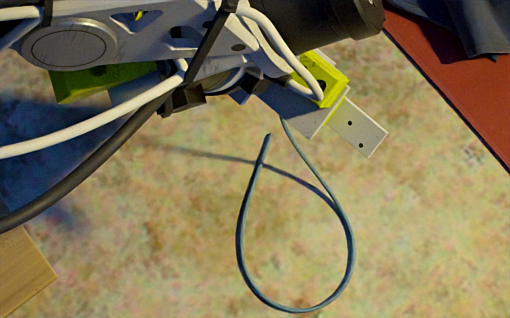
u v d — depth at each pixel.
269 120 0.729
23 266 0.692
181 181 0.717
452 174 0.717
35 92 0.738
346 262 0.700
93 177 0.719
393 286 0.695
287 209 0.711
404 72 0.739
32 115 0.733
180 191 0.715
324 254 0.701
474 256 0.700
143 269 0.700
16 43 0.347
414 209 0.710
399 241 0.703
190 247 0.704
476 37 0.708
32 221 0.710
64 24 0.334
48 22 0.329
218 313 0.691
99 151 0.368
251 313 0.691
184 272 0.699
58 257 0.703
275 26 0.395
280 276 0.698
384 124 0.727
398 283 0.695
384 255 0.701
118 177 0.718
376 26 0.400
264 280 0.697
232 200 0.713
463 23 0.713
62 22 0.333
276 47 0.388
